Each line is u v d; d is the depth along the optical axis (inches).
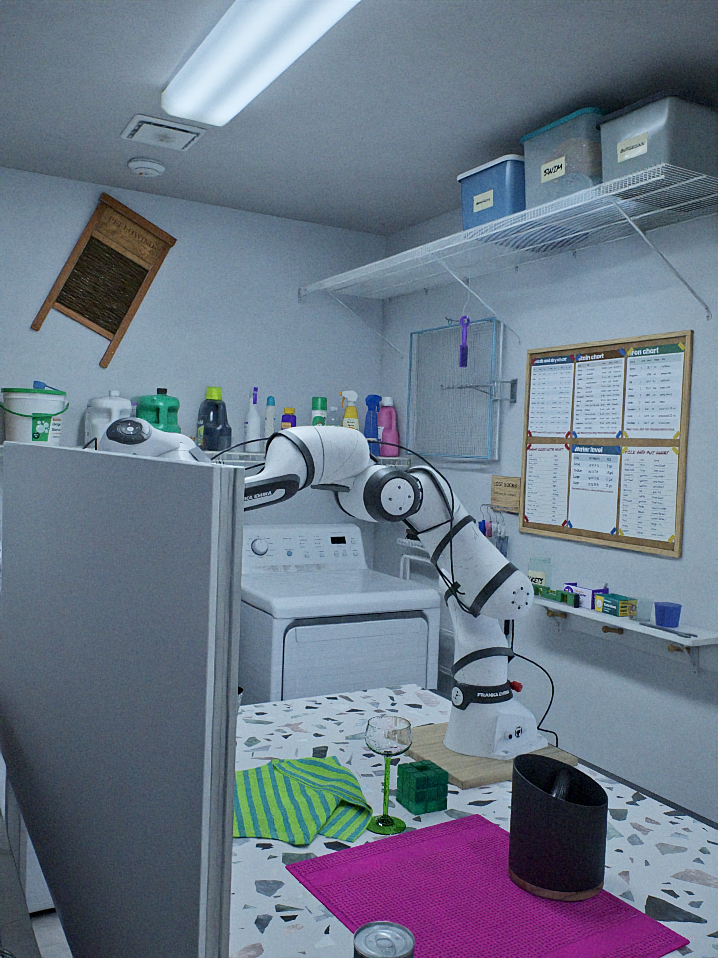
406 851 51.79
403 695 84.63
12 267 125.24
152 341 135.99
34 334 127.24
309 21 72.57
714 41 78.44
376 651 119.87
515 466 122.44
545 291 117.29
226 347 142.14
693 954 42.38
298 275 147.85
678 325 97.22
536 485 117.78
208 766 25.23
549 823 46.65
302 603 114.19
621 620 96.31
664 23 75.54
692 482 95.21
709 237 93.67
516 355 122.59
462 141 106.44
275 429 147.33
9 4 76.71
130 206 133.12
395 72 87.56
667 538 97.69
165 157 116.92
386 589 123.71
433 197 130.70
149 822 30.07
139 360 135.14
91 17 78.51
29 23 80.13
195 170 122.08
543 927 44.09
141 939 30.77
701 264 94.55
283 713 77.55
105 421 123.10
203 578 25.39
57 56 86.91
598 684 107.45
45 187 126.86
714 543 92.54
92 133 108.72
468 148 108.83
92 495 38.90
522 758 51.00
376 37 80.21
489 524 124.25
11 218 124.80
